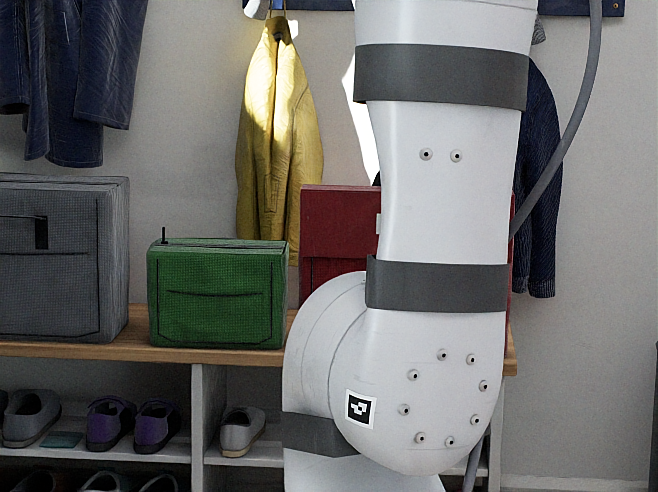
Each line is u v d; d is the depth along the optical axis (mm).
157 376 2886
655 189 2735
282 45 2681
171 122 2781
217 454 2592
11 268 2522
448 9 699
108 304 2531
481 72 706
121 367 2888
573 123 738
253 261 2488
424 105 707
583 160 2734
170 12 2739
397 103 711
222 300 2503
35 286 2526
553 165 749
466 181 717
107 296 2527
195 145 2787
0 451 2606
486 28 704
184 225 2820
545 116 2658
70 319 2537
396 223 714
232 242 2595
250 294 2497
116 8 2631
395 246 715
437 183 713
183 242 2579
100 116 2605
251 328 2515
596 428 2837
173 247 2534
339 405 736
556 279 2784
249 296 2500
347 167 2772
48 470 2772
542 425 2844
